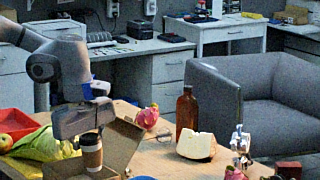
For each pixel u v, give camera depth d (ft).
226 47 19.385
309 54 19.830
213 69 15.809
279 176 7.645
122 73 17.437
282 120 14.767
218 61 15.941
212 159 8.696
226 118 14.338
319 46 19.497
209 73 14.912
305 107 15.273
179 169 8.387
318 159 17.271
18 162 8.480
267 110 15.080
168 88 16.768
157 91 16.624
